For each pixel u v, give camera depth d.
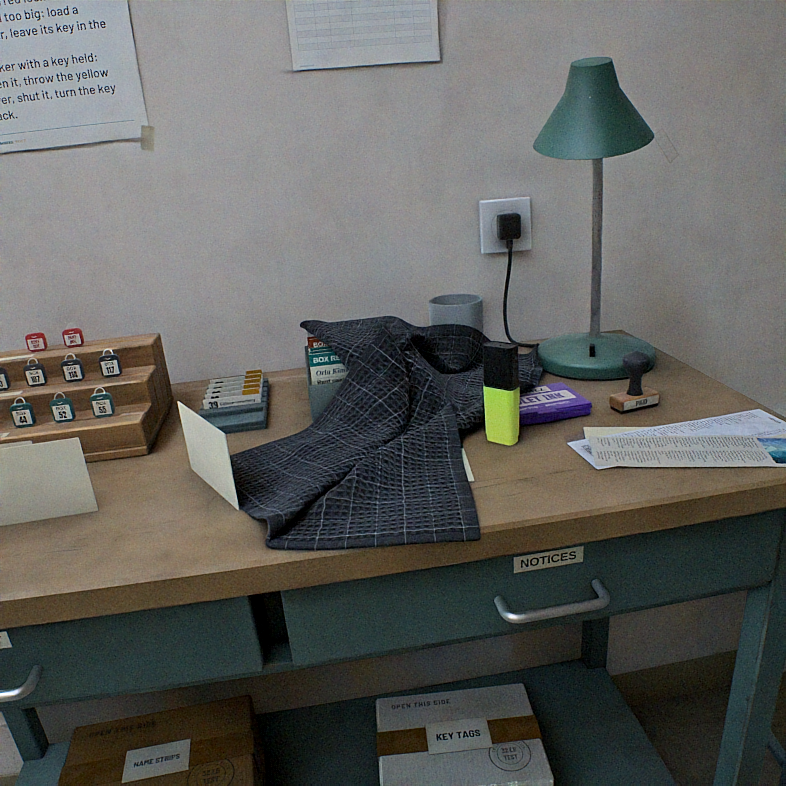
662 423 0.746
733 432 0.705
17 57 0.869
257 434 0.814
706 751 1.323
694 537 0.644
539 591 0.638
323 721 1.217
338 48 0.925
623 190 1.058
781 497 0.612
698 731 1.372
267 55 0.918
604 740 1.122
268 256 1.014
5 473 0.627
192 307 1.023
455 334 0.946
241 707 1.072
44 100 0.892
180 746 1.003
